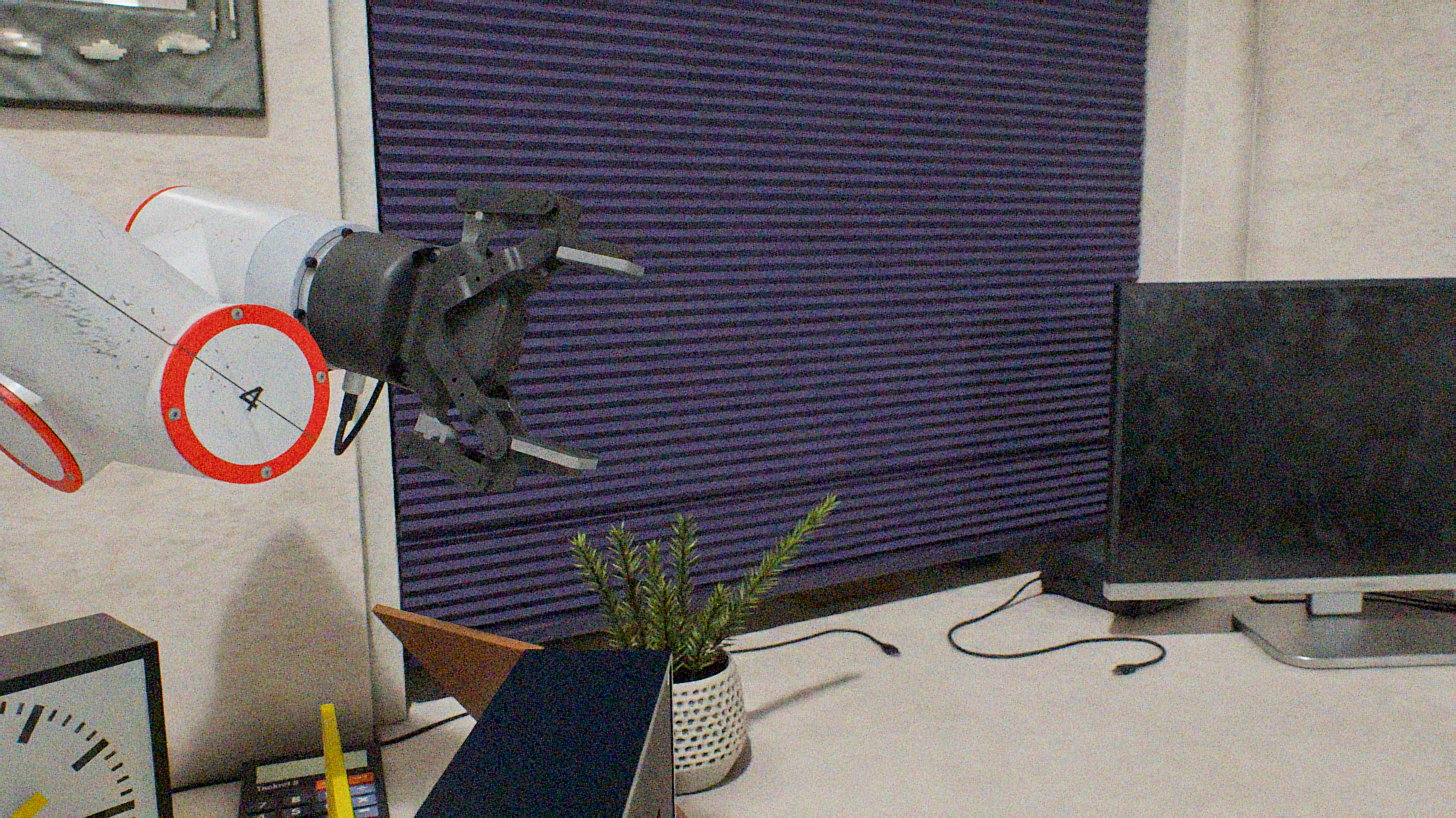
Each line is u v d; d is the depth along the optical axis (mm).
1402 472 1085
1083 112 1283
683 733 800
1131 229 1348
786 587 1143
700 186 1051
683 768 802
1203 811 784
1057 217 1285
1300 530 1088
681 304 1054
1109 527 1084
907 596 1279
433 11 911
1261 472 1078
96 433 503
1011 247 1252
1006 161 1235
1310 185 1329
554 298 988
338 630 892
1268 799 799
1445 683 1003
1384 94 1246
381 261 548
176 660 834
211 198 619
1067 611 1215
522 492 997
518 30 946
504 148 954
